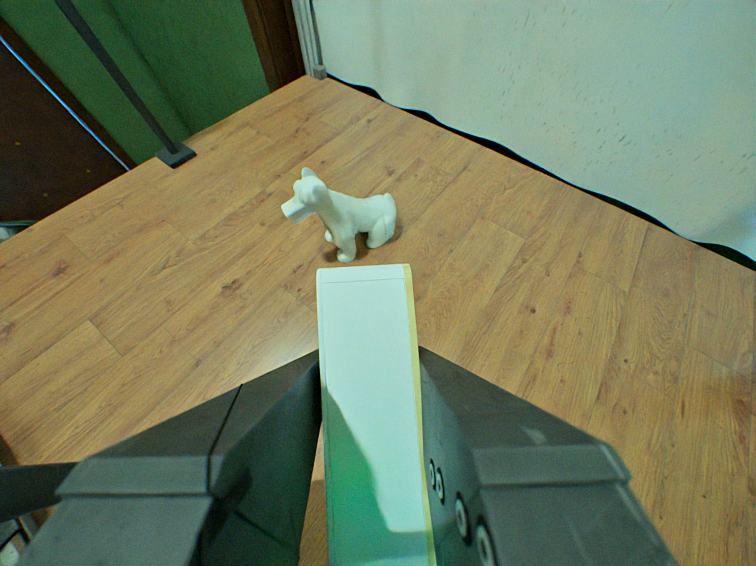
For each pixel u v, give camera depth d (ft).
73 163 4.290
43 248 1.455
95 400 1.110
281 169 1.826
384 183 1.797
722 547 0.954
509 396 0.218
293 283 1.410
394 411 0.332
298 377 0.280
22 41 3.229
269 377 0.282
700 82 1.244
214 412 0.198
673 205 1.627
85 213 1.583
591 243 1.618
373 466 0.321
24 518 0.899
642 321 1.381
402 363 0.340
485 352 1.272
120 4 3.544
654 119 1.417
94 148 4.409
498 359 1.259
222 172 1.791
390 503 0.317
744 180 1.341
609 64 1.357
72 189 4.441
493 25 1.558
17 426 1.052
